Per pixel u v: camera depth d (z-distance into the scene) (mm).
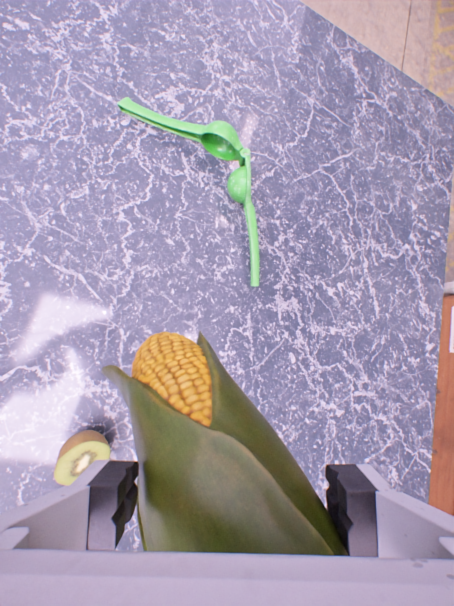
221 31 452
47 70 355
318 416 410
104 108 372
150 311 354
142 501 93
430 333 509
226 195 413
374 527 73
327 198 475
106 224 352
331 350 434
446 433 545
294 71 491
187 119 410
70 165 348
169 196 384
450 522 61
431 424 479
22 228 321
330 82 517
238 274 401
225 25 457
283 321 414
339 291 455
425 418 476
